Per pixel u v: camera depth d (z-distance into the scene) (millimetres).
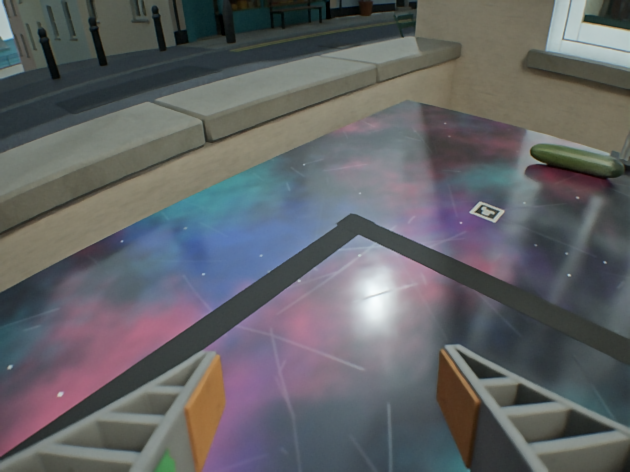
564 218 572
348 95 1059
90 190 608
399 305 440
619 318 401
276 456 304
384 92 1186
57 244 619
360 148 808
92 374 370
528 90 1326
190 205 641
